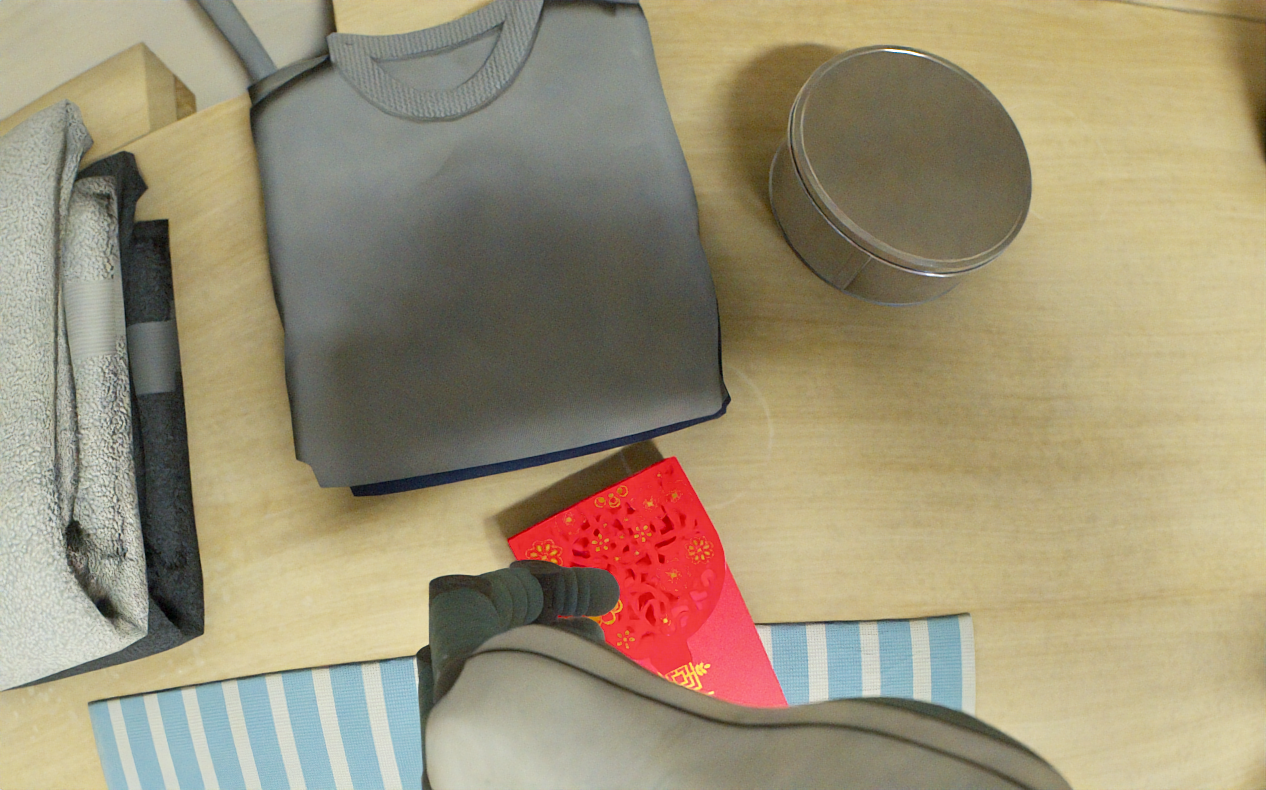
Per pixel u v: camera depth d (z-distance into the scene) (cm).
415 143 24.3
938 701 31.0
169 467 31.4
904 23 20.5
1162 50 17.6
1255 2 15.0
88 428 25.3
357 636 34.7
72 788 40.2
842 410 28.0
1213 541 25.8
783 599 31.2
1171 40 17.2
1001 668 30.2
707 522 28.1
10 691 38.8
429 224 25.3
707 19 22.3
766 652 31.8
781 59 22.5
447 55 23.0
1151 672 28.6
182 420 32.1
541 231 24.8
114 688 37.6
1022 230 23.2
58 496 24.1
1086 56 18.9
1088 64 19.0
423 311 26.3
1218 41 16.5
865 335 26.6
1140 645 28.4
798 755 8.3
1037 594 28.8
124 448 27.1
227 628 35.5
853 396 27.7
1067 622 28.9
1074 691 29.8
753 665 30.5
